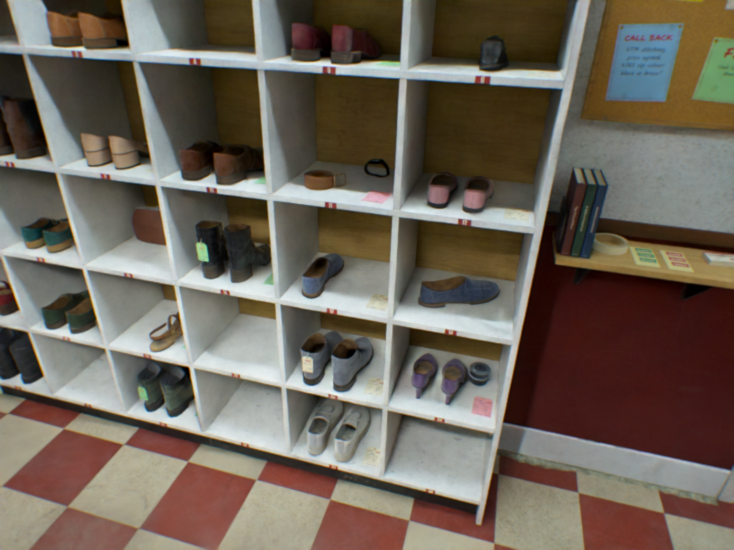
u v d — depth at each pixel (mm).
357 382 1753
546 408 1943
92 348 2325
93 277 1780
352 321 1974
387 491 1908
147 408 2061
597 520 1822
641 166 1461
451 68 1217
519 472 2000
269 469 1983
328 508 1838
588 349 1778
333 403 2068
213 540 1720
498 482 1956
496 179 1568
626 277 1622
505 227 1267
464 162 1571
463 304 1571
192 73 1564
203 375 1905
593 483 1962
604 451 1947
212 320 1909
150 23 1355
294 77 1431
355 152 1652
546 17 1336
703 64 1301
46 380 2115
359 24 1469
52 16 1374
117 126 1782
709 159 1406
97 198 1743
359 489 1912
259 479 1941
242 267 1636
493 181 1555
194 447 2069
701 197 1456
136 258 1787
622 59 1343
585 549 1725
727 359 1657
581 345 1778
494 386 1752
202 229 1580
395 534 1756
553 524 1804
